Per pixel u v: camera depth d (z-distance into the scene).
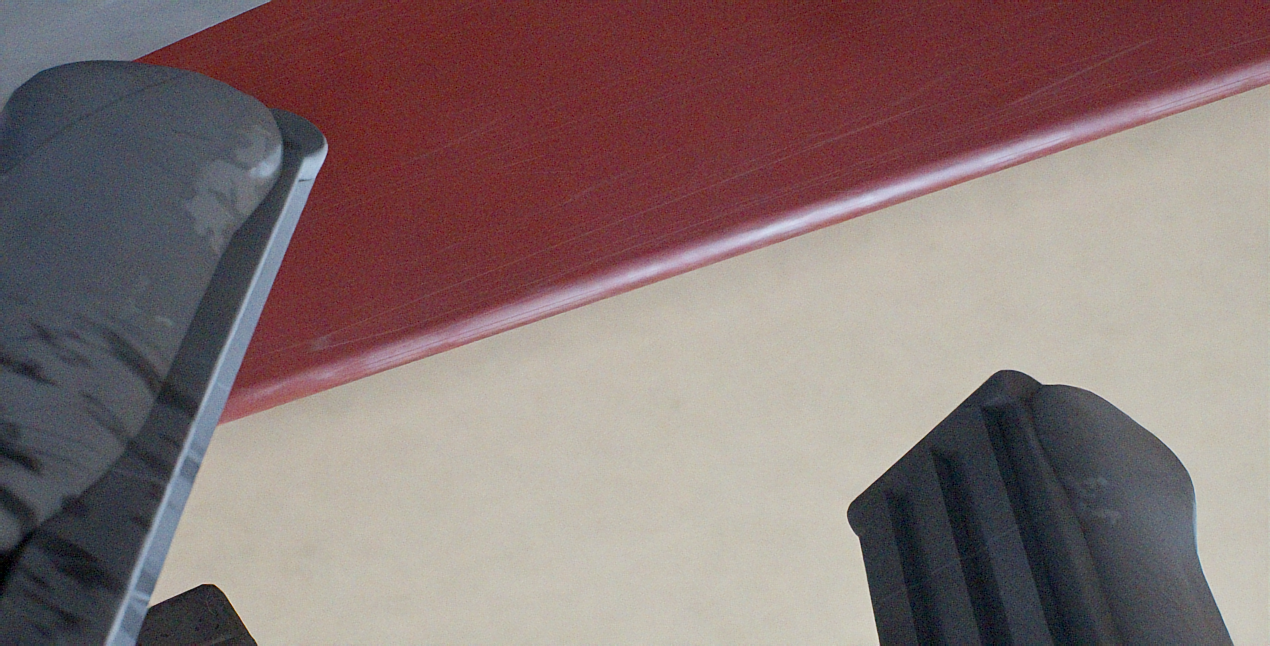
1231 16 0.639
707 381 0.769
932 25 0.657
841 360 0.759
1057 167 0.734
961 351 0.751
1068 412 0.071
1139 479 0.068
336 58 0.693
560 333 0.776
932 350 0.752
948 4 0.655
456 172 0.692
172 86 0.057
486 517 0.792
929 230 0.746
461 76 0.687
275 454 0.804
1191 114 0.723
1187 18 0.642
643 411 0.775
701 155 0.677
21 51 0.231
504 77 0.684
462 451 0.790
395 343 0.706
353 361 0.710
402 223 0.698
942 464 0.075
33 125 0.052
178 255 0.050
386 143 0.695
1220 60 0.642
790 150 0.671
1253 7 0.637
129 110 0.055
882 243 0.750
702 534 0.778
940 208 0.744
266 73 0.699
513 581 0.794
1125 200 0.732
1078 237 0.737
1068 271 0.739
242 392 0.718
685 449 0.774
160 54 0.704
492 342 0.781
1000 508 0.068
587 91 0.680
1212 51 0.642
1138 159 0.729
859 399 0.760
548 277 0.692
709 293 0.764
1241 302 0.729
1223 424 0.737
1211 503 0.742
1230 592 0.745
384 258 0.701
